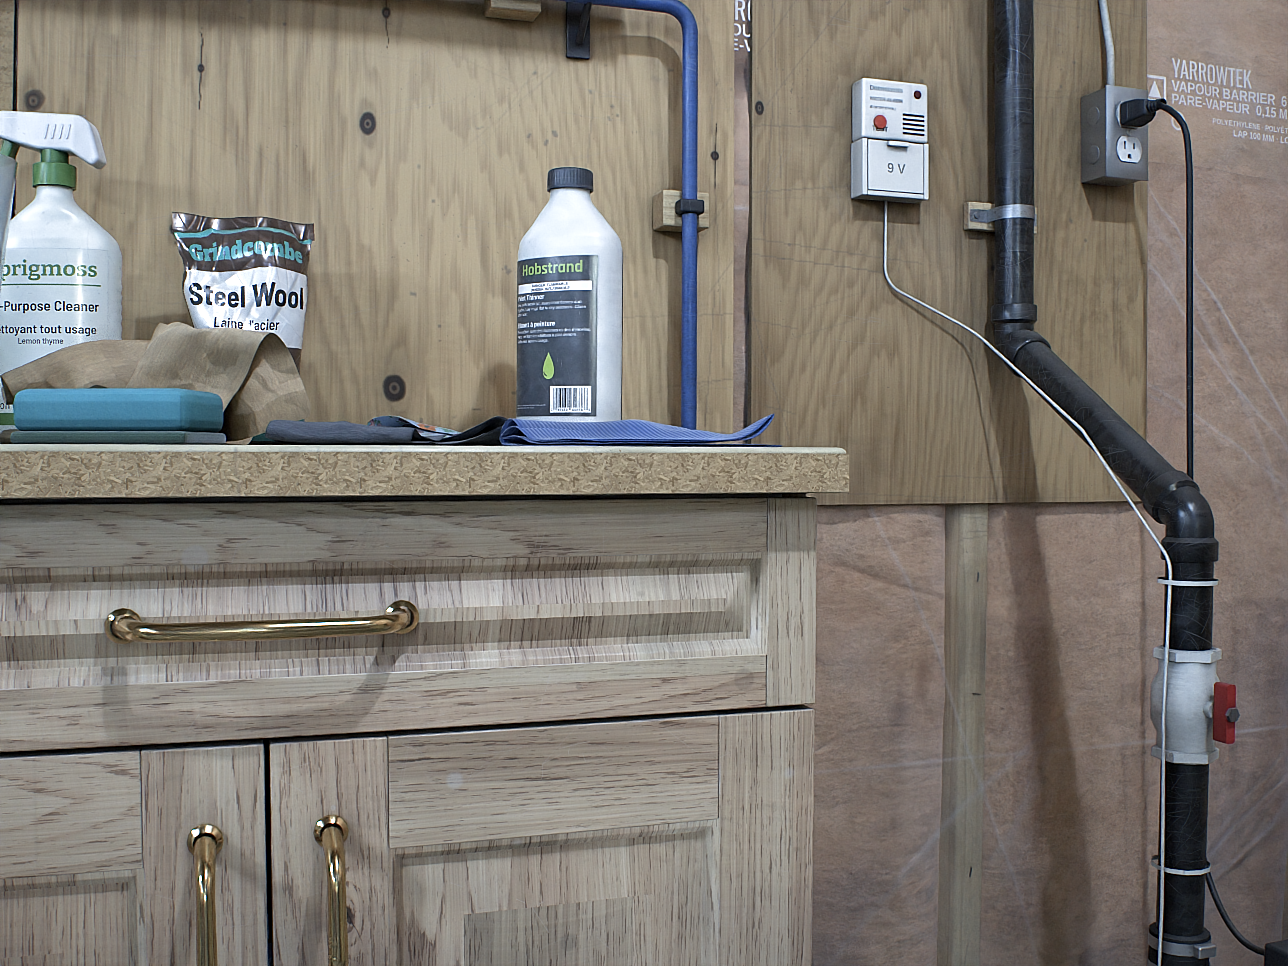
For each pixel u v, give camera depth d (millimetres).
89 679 731
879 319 1401
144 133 1158
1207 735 1138
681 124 1323
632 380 1313
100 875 735
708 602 851
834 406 1386
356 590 783
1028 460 1467
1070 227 1478
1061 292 1476
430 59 1239
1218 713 1116
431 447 767
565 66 1282
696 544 847
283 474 737
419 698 791
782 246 1362
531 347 1091
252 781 760
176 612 746
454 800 799
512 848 819
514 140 1268
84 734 729
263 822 762
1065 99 1472
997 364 1451
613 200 1302
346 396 1222
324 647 779
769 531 863
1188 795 1144
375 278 1228
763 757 866
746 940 865
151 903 743
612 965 836
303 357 1209
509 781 810
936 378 1426
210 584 757
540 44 1274
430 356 1247
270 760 764
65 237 1022
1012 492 1461
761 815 866
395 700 786
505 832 810
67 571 726
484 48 1256
